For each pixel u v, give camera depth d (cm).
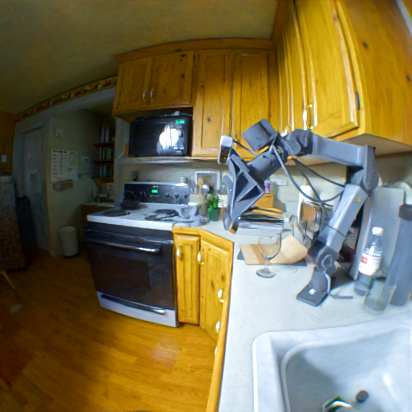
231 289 51.7
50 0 42.4
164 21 95.7
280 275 59.7
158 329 130.3
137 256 122.3
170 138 134.9
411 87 28.7
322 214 83.8
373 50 29.0
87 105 185.1
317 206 87.0
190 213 139.4
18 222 156.6
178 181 178.0
